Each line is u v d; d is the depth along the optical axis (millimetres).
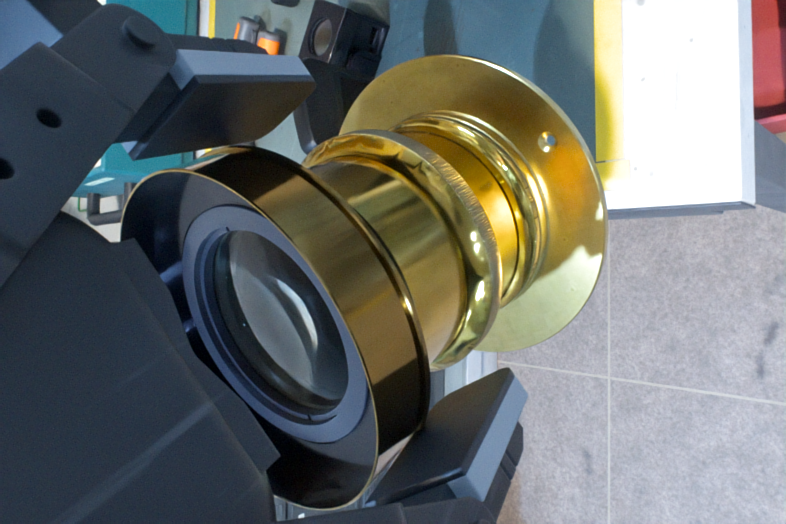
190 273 141
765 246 969
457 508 80
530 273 171
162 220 139
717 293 1021
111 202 830
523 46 330
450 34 370
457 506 81
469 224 137
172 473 53
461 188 139
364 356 97
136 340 58
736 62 251
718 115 255
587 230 163
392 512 64
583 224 163
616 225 1159
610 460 1152
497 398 107
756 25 835
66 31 78
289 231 97
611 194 290
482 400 110
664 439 1078
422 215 133
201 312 146
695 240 1050
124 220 131
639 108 281
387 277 105
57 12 78
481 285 141
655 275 1100
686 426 1051
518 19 333
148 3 585
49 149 55
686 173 264
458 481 88
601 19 296
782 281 950
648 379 1104
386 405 102
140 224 137
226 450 59
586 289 171
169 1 601
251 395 146
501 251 155
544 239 170
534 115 160
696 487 1035
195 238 134
